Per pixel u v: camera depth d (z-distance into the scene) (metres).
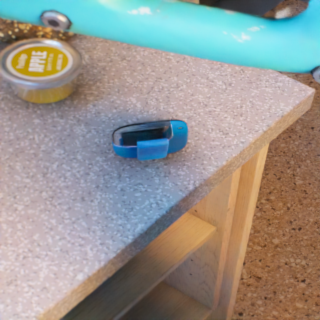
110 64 0.858
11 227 0.704
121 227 0.715
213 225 1.173
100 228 0.712
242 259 1.288
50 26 0.149
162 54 0.876
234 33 0.143
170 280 1.447
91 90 0.828
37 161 0.757
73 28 0.151
